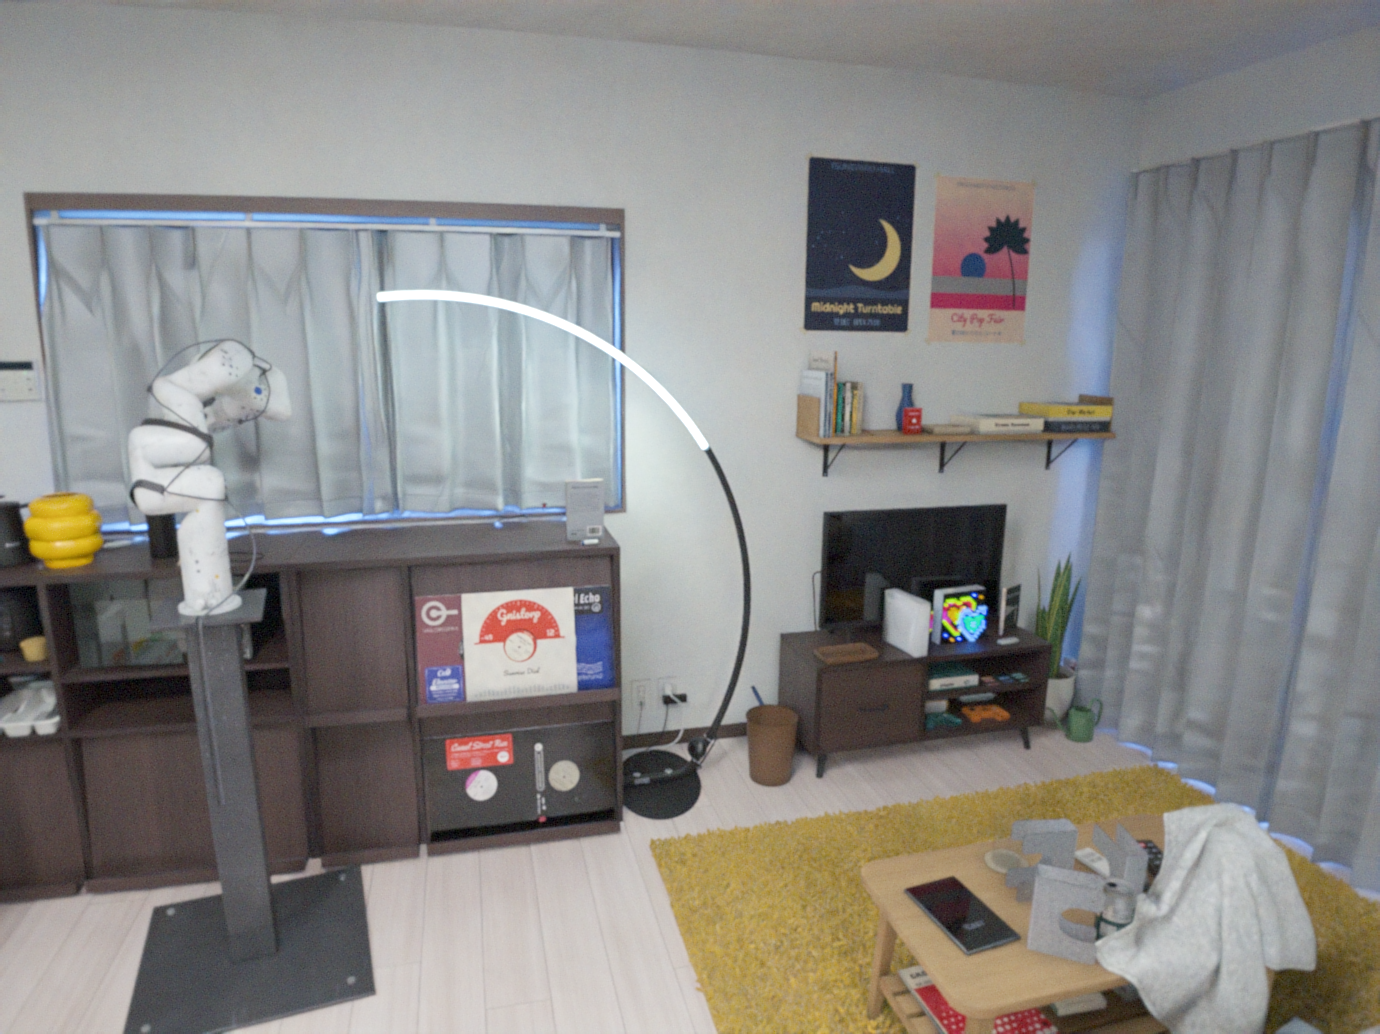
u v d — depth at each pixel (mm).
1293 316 2419
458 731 2493
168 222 2412
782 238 2879
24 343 2373
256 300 2499
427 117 2525
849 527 2960
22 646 2151
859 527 2970
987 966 1492
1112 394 3157
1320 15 2227
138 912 2161
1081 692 3406
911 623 2910
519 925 2163
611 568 2519
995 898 1681
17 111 2250
